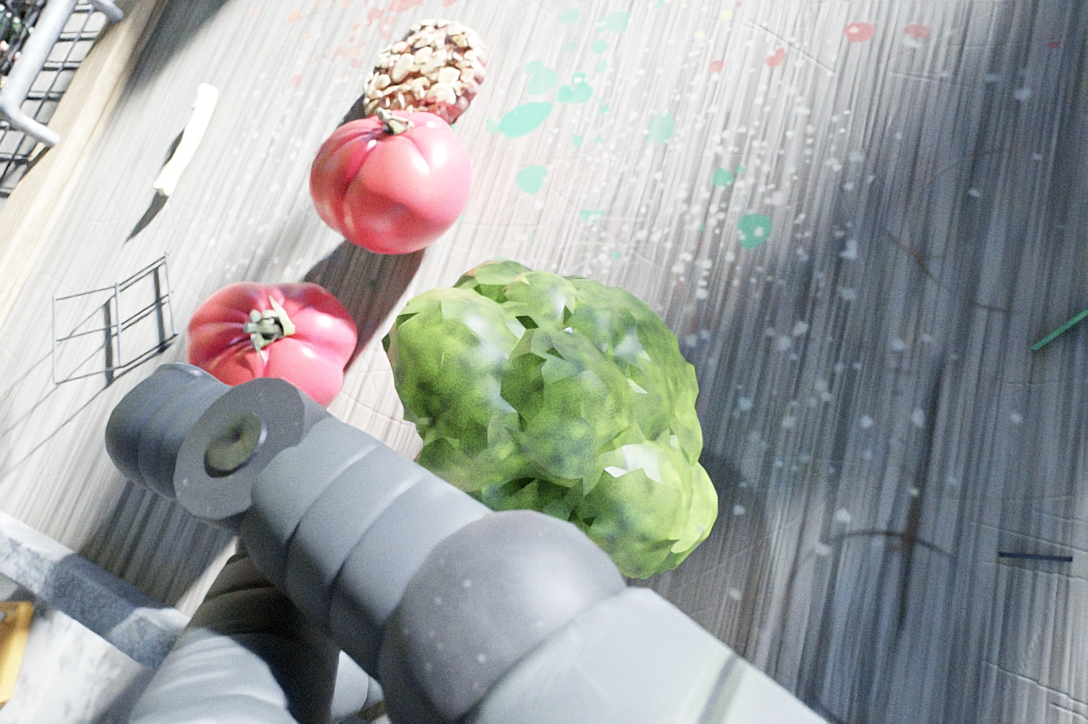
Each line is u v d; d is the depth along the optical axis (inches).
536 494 7.21
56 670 55.90
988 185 10.66
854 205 11.39
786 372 10.92
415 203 12.22
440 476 6.83
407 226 12.47
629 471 7.02
